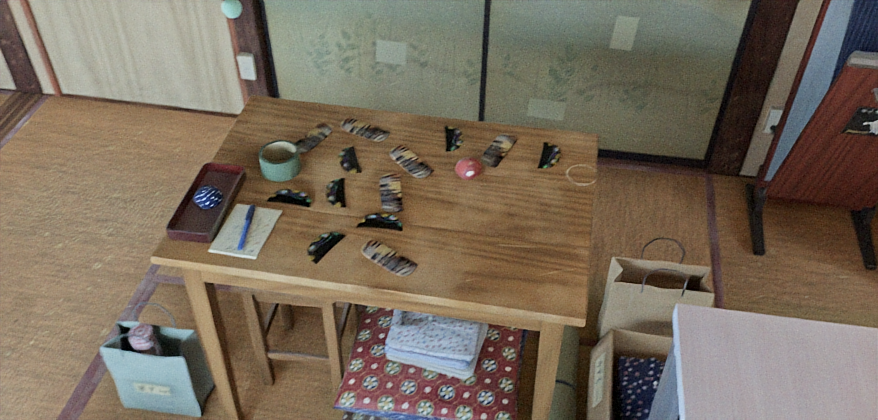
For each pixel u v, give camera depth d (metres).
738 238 2.711
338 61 3.014
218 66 3.090
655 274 2.238
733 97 2.729
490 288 1.621
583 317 1.566
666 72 2.740
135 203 2.863
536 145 1.958
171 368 2.083
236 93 3.161
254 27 2.918
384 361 2.138
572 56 2.767
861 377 1.294
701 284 2.158
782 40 2.561
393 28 2.872
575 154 1.931
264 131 2.007
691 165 2.974
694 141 2.903
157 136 3.143
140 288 2.568
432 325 2.115
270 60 3.072
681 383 1.294
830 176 2.523
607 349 2.113
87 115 3.243
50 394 2.284
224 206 1.763
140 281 2.591
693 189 2.891
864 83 2.111
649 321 2.217
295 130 2.009
